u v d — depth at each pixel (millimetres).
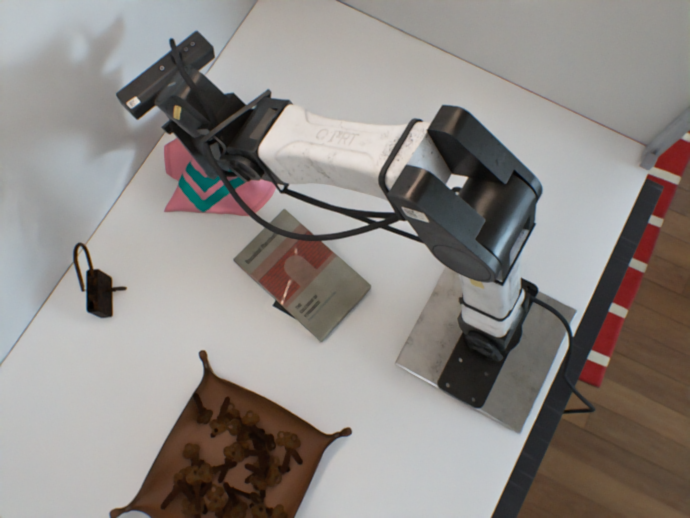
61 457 818
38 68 646
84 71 714
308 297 853
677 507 1623
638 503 1627
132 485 808
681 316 1764
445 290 867
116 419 831
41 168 728
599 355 1729
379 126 505
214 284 882
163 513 783
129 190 923
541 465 1654
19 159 687
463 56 976
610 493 1634
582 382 1714
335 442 822
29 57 628
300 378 845
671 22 721
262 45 991
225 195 907
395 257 892
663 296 1781
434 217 448
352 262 891
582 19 785
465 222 461
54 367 850
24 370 849
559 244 897
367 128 511
